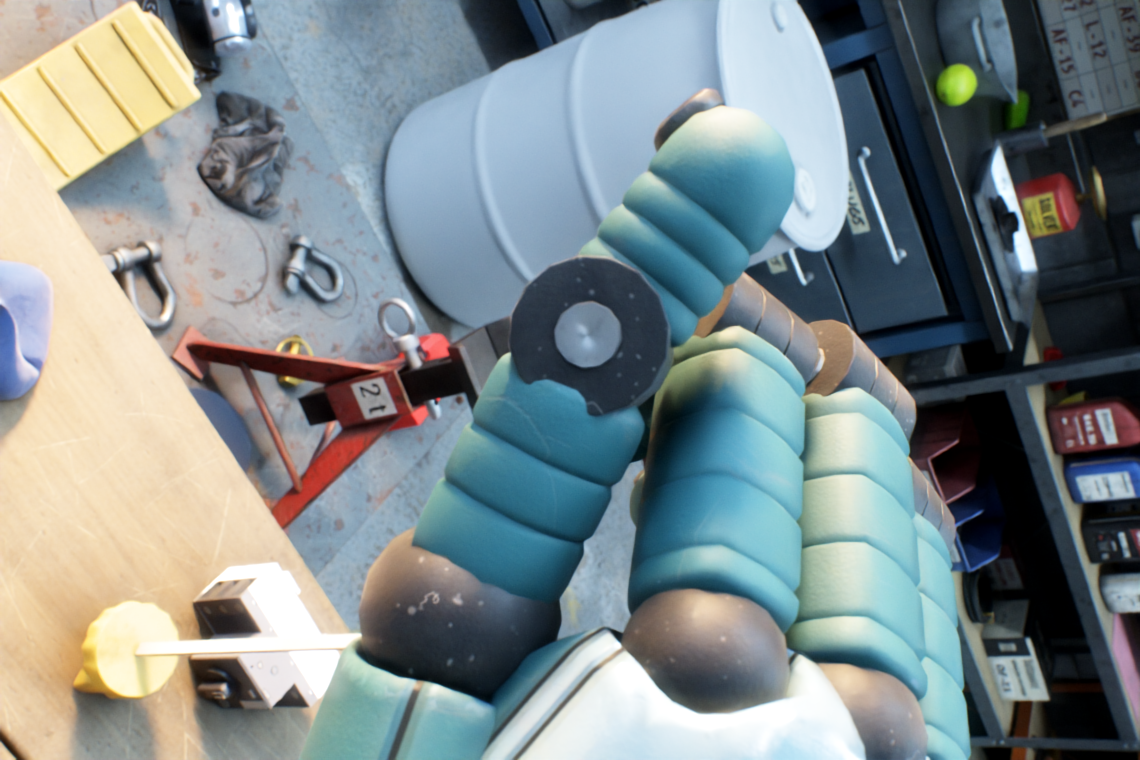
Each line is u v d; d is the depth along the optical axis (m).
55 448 0.571
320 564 1.061
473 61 2.278
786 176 0.093
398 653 0.092
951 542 0.130
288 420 1.057
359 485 1.120
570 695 0.086
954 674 0.114
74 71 0.870
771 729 0.082
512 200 1.784
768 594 0.090
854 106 1.974
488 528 0.093
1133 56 2.300
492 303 1.960
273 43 1.821
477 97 1.865
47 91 0.863
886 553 0.104
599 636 0.089
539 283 0.093
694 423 0.099
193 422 0.643
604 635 0.089
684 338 0.096
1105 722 3.345
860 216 2.086
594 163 1.682
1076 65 2.356
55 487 0.567
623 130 1.644
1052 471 2.473
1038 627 2.972
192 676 0.615
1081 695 3.327
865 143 2.003
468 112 1.857
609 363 0.092
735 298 0.106
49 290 0.573
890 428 0.115
